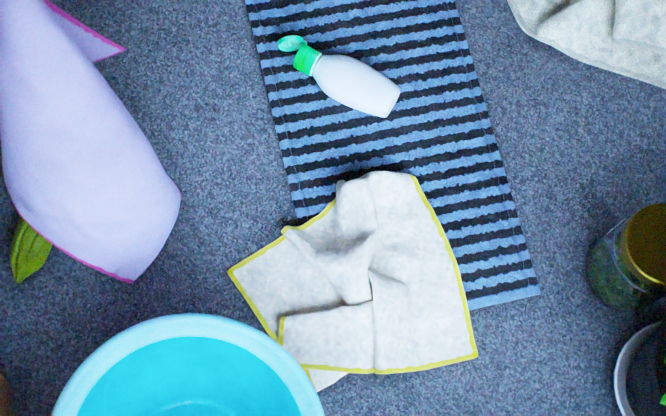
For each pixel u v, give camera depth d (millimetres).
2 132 727
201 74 990
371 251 912
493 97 1014
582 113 1018
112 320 916
